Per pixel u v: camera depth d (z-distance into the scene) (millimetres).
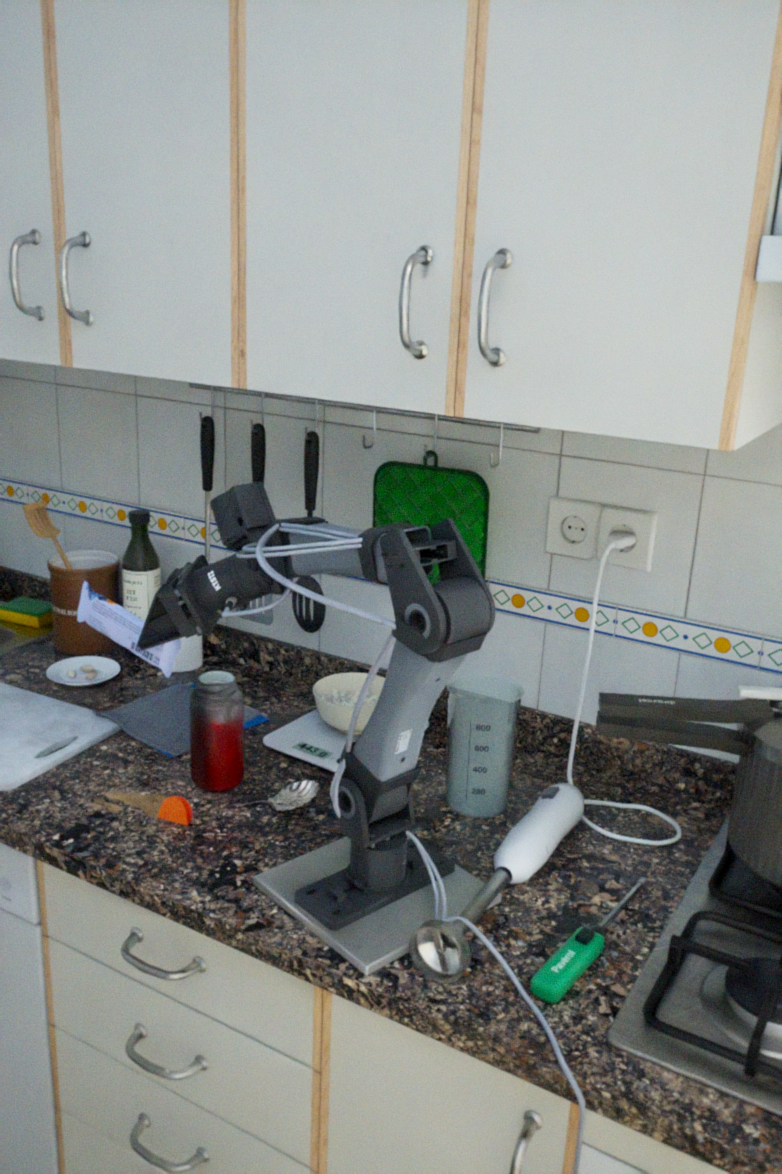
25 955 1412
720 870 1241
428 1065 1082
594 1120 989
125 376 1828
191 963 1222
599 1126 987
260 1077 1225
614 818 1389
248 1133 1266
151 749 1522
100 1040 1375
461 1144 1085
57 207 1362
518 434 1473
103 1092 1401
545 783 1473
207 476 1703
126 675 1775
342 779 1152
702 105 937
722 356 982
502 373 1100
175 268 1288
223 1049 1248
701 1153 899
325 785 1442
